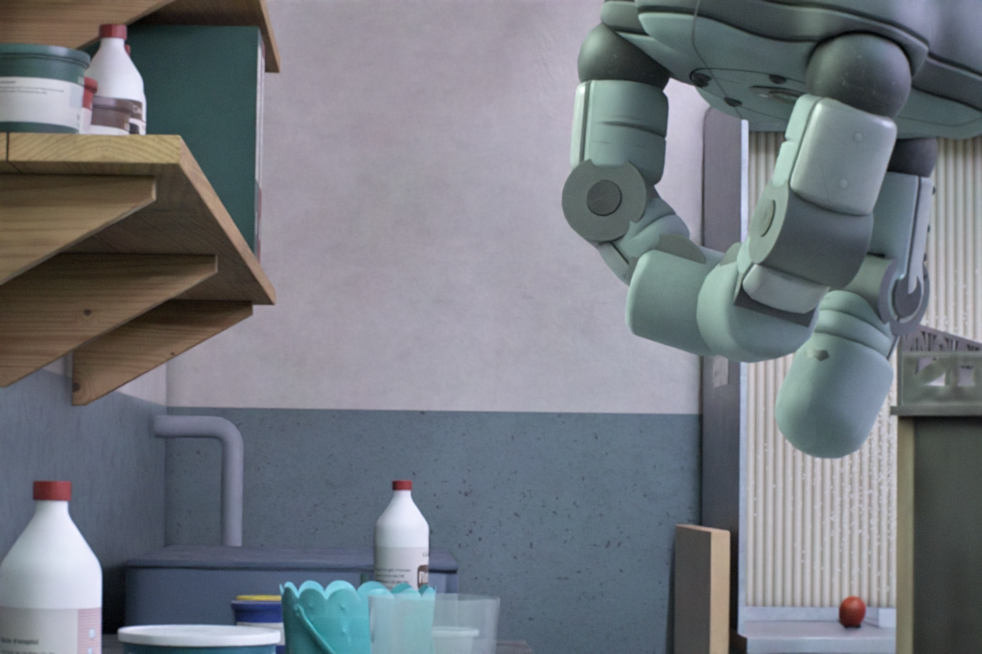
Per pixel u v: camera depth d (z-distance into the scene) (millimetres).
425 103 5283
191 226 2511
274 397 5230
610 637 5224
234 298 3550
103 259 2828
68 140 1995
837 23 566
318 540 5214
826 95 566
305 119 5271
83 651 1932
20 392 3145
